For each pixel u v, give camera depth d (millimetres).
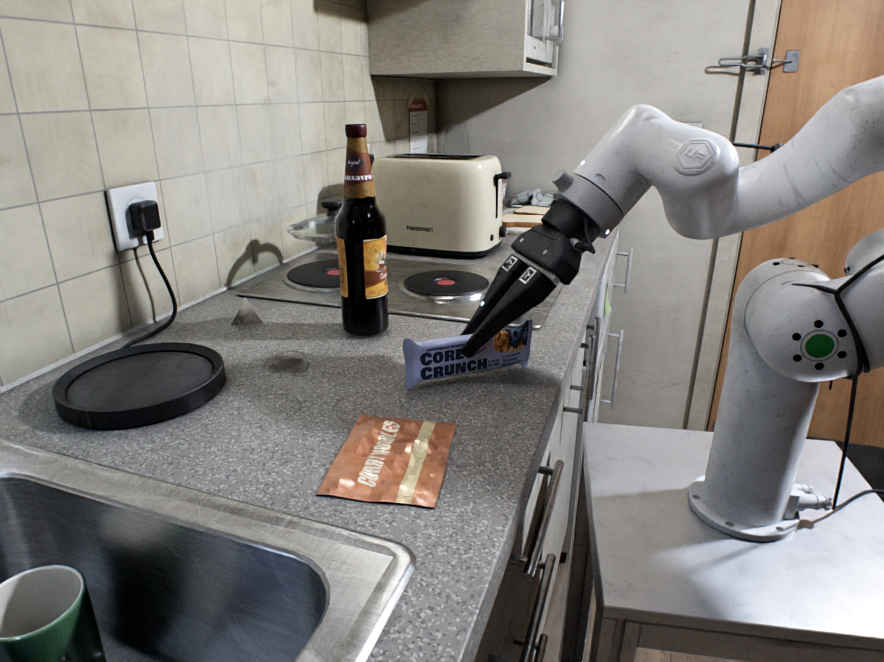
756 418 650
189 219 941
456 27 1347
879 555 655
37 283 711
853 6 1459
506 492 498
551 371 714
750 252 1743
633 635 608
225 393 673
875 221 1602
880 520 709
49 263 723
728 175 553
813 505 696
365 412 628
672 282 1850
